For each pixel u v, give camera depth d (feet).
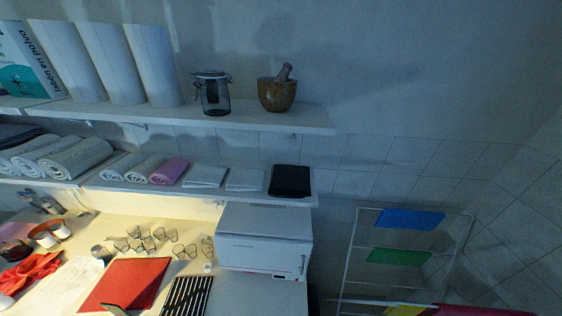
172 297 2.785
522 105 2.276
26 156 2.273
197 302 2.745
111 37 1.700
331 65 2.175
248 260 2.741
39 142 2.612
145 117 1.745
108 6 2.004
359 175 3.056
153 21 2.053
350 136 2.671
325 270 4.909
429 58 2.068
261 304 2.785
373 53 2.078
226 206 2.937
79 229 3.739
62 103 1.973
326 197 3.393
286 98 1.869
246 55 2.178
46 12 2.075
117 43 1.748
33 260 3.183
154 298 2.792
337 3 1.859
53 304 2.676
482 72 2.108
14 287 2.814
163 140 2.936
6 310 2.597
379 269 4.689
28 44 1.850
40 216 3.967
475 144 2.607
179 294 2.825
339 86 2.300
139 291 2.835
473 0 1.778
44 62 1.978
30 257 3.224
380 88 2.279
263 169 2.818
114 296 2.766
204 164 2.681
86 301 2.695
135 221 3.961
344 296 5.537
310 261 4.703
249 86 2.375
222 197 2.294
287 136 2.742
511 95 2.222
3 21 1.699
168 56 1.808
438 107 2.359
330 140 2.730
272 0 1.881
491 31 1.899
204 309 2.670
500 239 2.755
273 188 2.383
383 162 2.881
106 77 1.834
